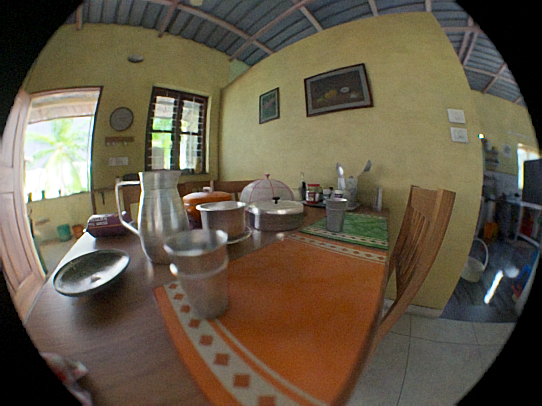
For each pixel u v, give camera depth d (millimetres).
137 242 338
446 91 373
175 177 283
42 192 893
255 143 1518
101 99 771
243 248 359
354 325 127
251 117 1511
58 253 870
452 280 468
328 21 1121
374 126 777
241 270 261
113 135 1000
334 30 715
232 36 1398
